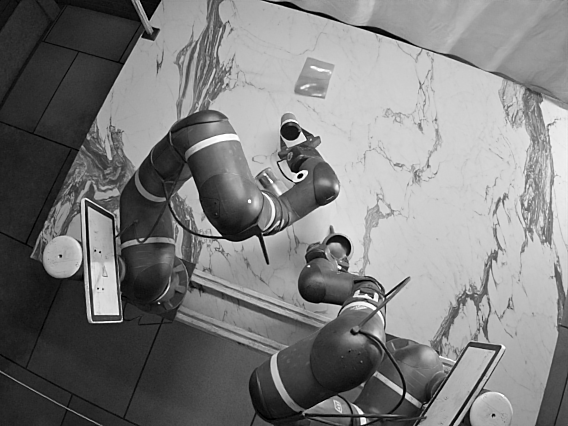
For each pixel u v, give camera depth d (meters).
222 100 1.530
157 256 0.972
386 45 1.585
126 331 2.003
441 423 0.748
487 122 1.502
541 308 1.333
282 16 1.622
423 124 1.500
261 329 1.330
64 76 2.363
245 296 1.317
